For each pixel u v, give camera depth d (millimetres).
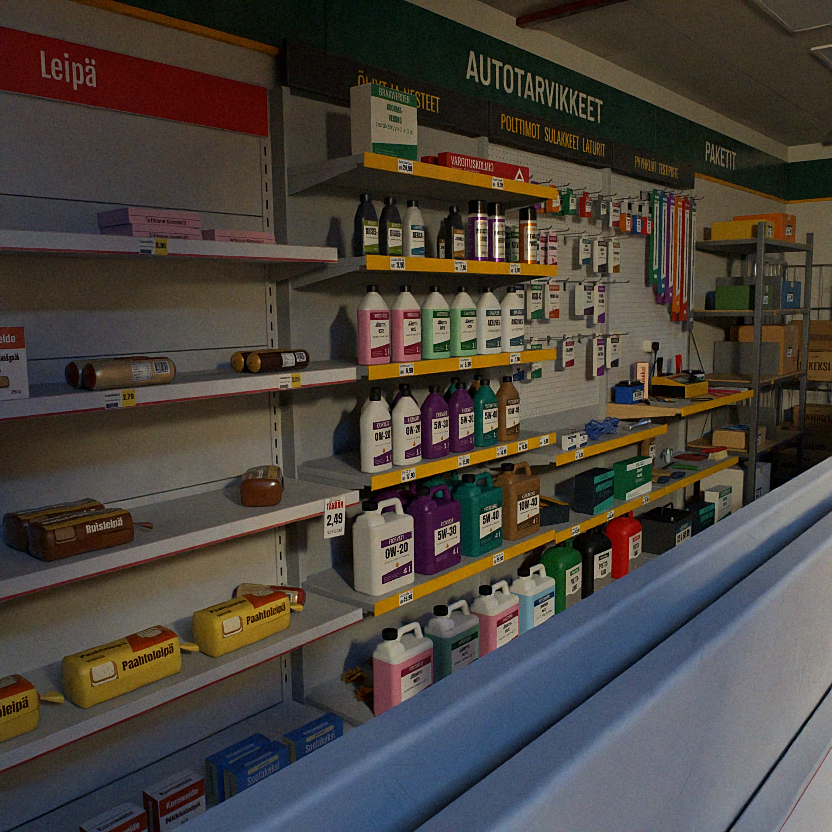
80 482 1974
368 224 2231
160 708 2196
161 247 1783
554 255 3348
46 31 1850
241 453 2340
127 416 2056
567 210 3394
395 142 2277
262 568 2433
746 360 5000
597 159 3678
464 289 2595
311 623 2181
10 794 1894
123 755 2119
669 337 4535
